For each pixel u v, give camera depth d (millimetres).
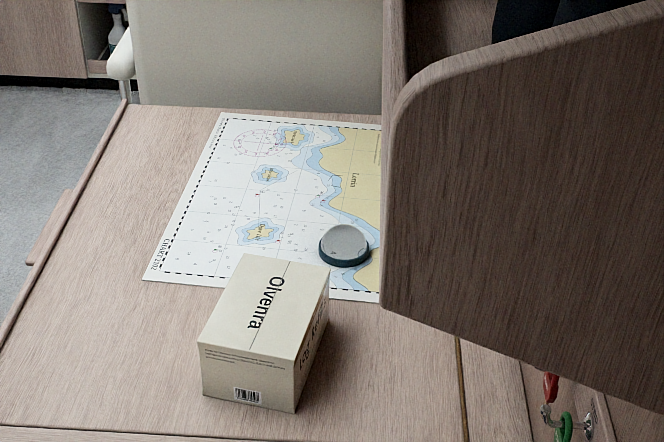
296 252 1175
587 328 376
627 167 327
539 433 897
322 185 1311
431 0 621
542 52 301
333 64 1522
